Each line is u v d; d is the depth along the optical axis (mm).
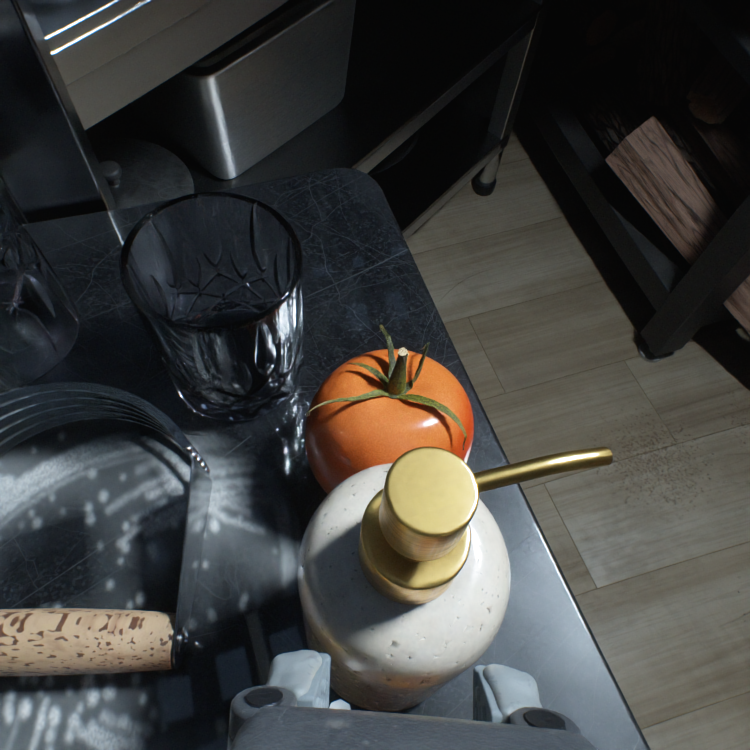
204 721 307
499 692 145
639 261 1371
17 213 975
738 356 1458
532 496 1284
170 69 674
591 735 312
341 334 409
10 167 411
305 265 434
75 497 353
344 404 301
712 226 1260
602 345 1458
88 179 433
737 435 1367
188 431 374
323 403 288
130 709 309
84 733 304
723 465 1335
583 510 1276
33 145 403
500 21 1233
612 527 1263
